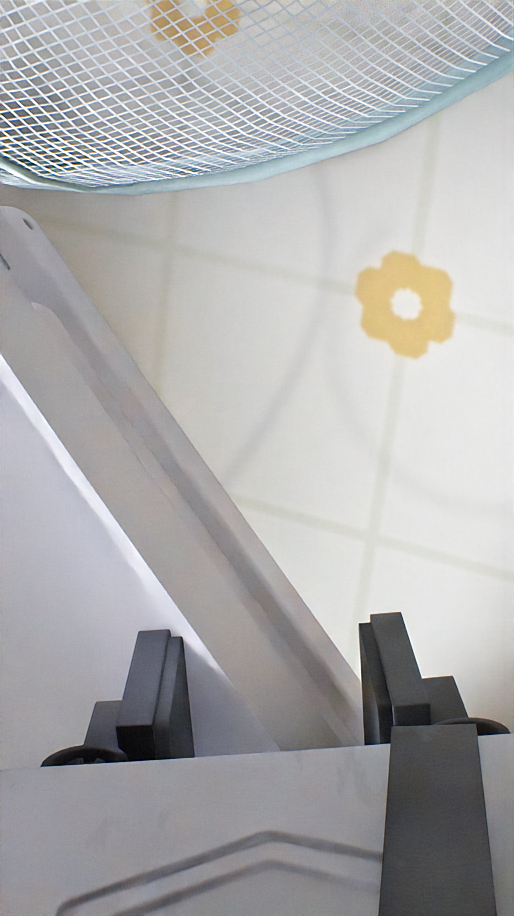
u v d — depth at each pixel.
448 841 0.104
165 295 0.336
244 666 0.190
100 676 0.212
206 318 0.335
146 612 0.207
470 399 0.322
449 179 0.304
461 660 0.348
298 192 0.316
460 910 0.092
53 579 0.211
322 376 0.331
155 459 0.219
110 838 0.115
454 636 0.346
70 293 0.221
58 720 0.215
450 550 0.337
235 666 0.187
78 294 0.224
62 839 0.116
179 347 0.340
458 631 0.345
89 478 0.184
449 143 0.301
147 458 0.216
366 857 0.110
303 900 0.104
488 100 0.294
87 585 0.209
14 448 0.208
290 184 0.316
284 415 0.338
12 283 0.202
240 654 0.191
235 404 0.341
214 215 0.325
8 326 0.191
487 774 0.122
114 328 0.344
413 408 0.327
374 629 0.197
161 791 0.124
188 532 0.203
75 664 0.213
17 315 0.196
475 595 0.340
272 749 0.183
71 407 0.193
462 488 0.330
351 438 0.335
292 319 0.328
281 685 0.197
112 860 0.111
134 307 0.340
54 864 0.111
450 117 0.299
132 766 0.130
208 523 0.219
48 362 0.196
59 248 0.340
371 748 0.130
